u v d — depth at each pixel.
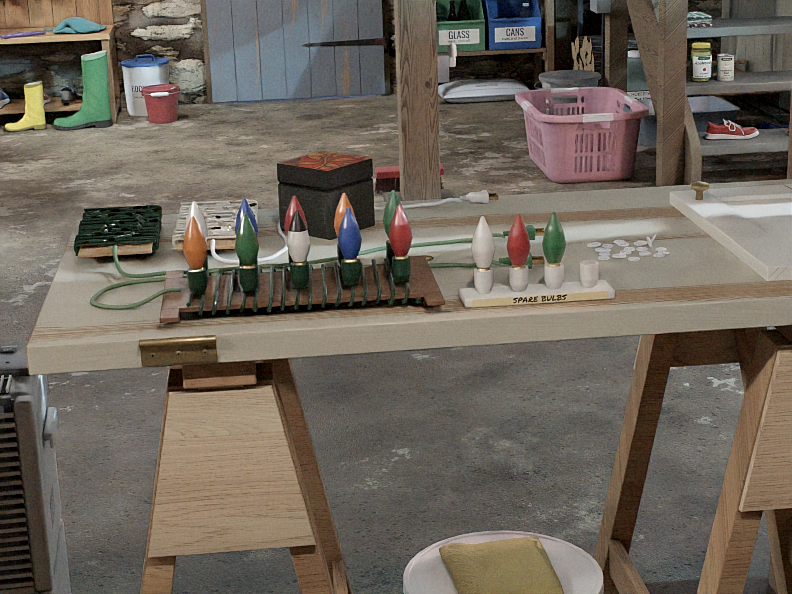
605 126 6.565
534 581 2.130
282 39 8.054
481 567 2.180
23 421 2.307
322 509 2.390
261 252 2.100
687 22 6.145
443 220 2.236
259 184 6.262
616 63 6.977
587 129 6.588
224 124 7.570
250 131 7.371
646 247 2.060
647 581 2.902
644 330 1.820
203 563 3.034
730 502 1.970
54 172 6.618
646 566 2.960
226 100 8.118
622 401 3.801
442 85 8.038
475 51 7.781
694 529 3.107
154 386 4.015
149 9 7.979
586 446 3.536
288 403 2.331
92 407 3.882
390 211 1.890
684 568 2.947
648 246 2.064
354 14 8.055
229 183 6.298
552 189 6.006
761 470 1.921
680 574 2.924
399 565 2.998
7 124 7.566
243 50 8.049
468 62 8.228
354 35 8.088
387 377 4.022
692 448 3.504
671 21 5.676
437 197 5.625
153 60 7.865
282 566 3.011
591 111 6.575
